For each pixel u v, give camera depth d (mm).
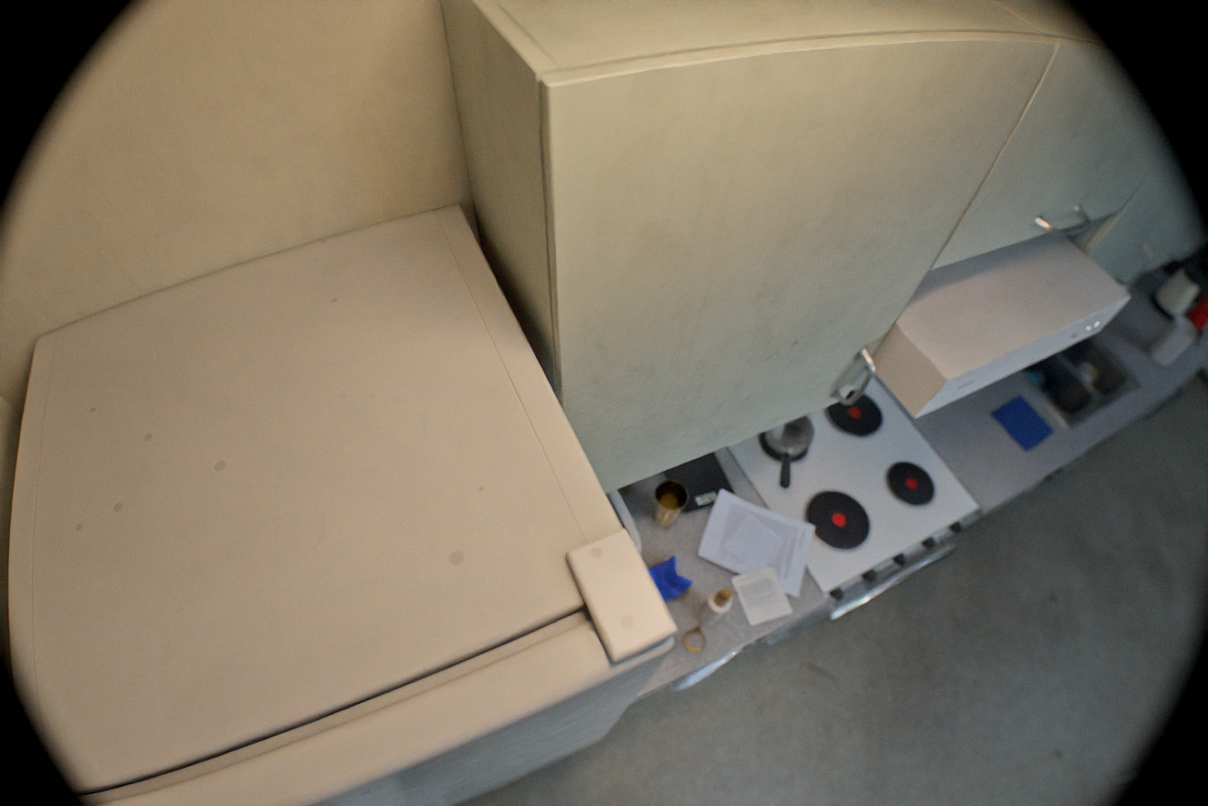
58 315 619
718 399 854
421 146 680
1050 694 2101
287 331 627
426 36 577
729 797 1917
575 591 475
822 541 1495
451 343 622
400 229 729
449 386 590
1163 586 2350
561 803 1896
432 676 449
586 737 1227
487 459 543
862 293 776
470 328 635
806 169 528
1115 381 1928
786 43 418
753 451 1652
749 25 430
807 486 1593
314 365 601
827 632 2252
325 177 657
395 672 435
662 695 2109
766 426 1032
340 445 547
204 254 661
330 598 465
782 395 947
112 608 447
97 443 538
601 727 1112
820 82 447
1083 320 952
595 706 614
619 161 435
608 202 464
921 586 2363
